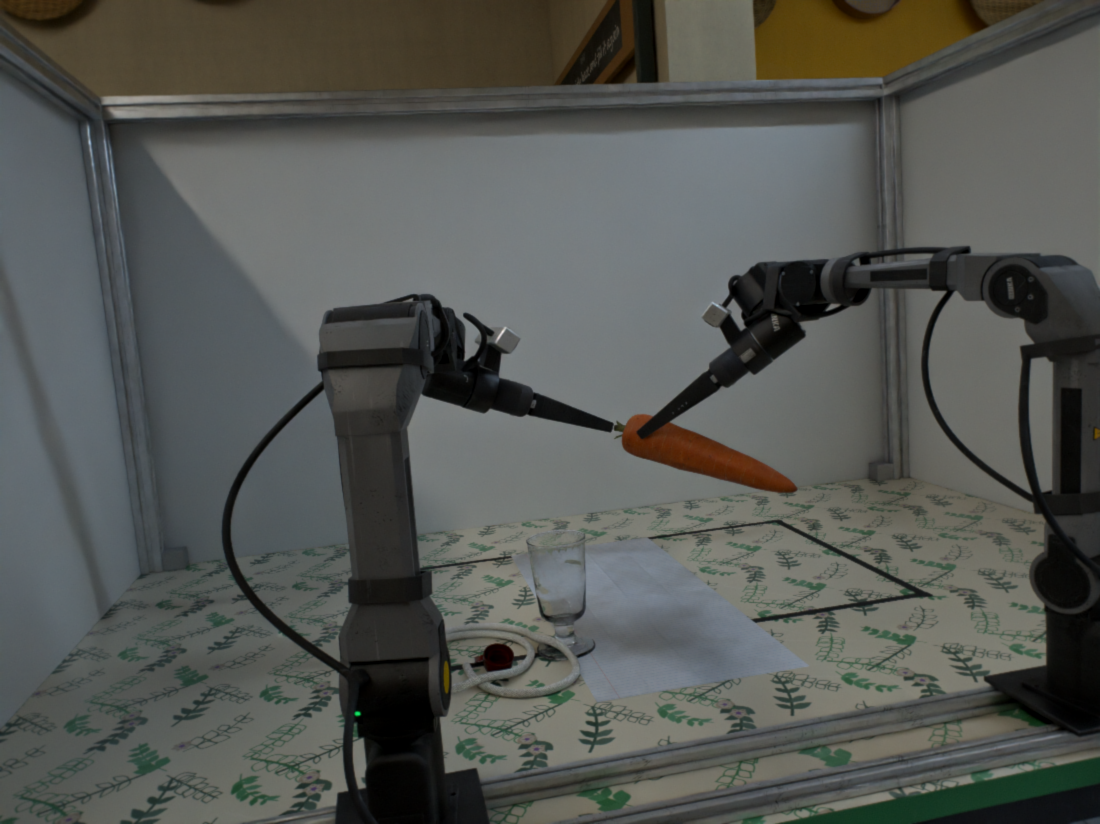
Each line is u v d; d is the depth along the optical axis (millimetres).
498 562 1546
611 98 1733
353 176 1685
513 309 1777
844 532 1569
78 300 1447
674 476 1887
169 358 1650
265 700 1048
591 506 1855
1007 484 864
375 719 700
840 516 1678
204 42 2976
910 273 940
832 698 944
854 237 1917
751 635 1131
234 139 1634
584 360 1819
